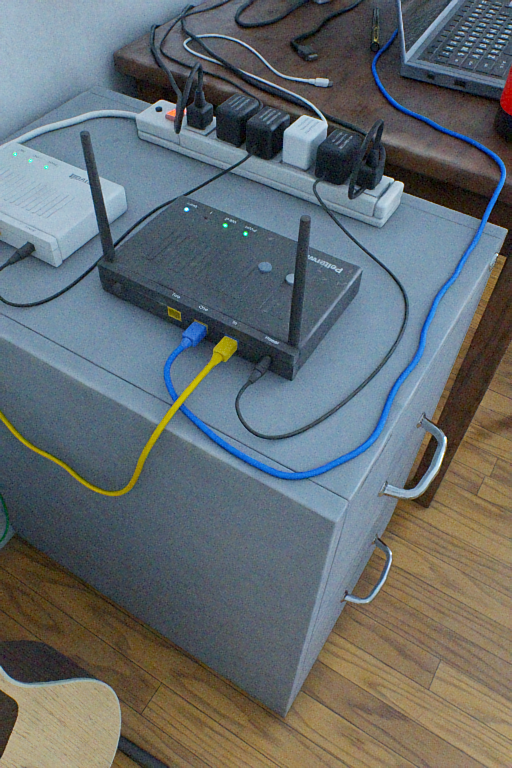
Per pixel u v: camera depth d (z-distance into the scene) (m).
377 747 0.990
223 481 0.522
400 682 1.052
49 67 0.828
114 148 0.779
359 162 0.631
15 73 0.787
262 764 0.972
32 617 1.106
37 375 0.589
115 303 0.605
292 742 0.992
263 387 0.543
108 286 0.603
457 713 1.023
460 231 0.688
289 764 0.972
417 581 1.163
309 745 0.989
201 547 0.665
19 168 0.687
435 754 0.985
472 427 1.389
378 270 0.644
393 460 0.670
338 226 0.689
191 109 0.734
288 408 0.529
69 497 0.816
